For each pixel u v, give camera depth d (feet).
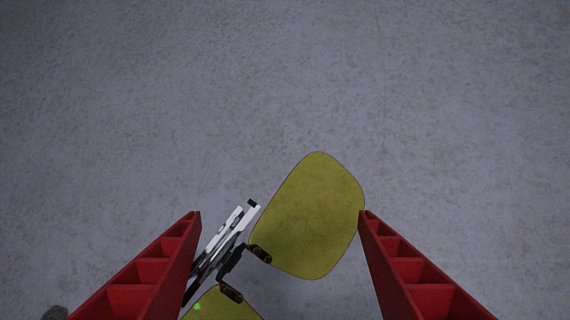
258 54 1.065
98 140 1.041
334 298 0.740
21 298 0.874
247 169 0.907
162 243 0.410
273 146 0.921
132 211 0.919
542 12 0.939
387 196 0.810
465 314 0.307
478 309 0.291
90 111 1.096
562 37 0.897
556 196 0.742
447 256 0.733
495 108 0.850
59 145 1.061
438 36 0.970
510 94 0.858
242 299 0.430
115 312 0.334
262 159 0.911
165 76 1.099
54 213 0.962
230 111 0.995
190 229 0.433
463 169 0.803
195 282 0.430
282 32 1.084
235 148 0.941
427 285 0.320
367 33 1.021
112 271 0.859
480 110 0.855
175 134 0.997
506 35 0.930
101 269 0.866
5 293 0.888
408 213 0.785
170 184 0.931
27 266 0.909
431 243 0.750
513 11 0.958
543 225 0.724
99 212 0.936
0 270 0.918
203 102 1.027
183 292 0.399
